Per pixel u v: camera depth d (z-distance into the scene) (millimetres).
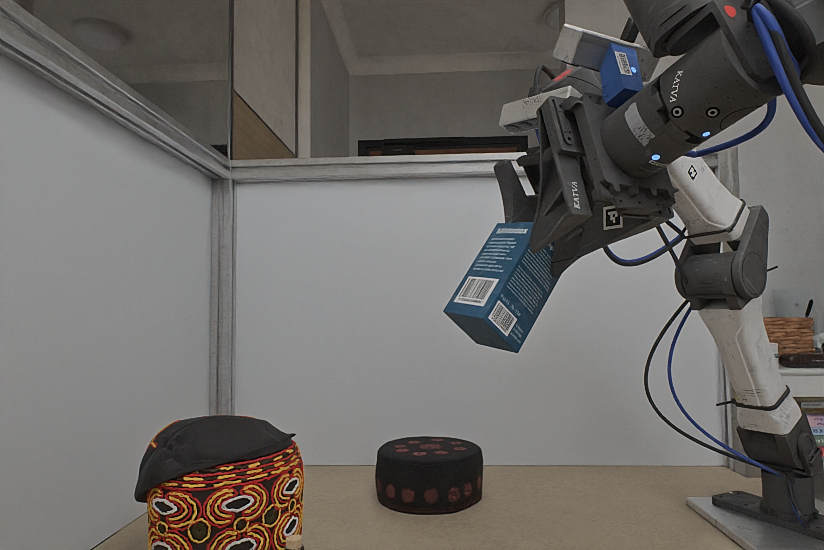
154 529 626
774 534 740
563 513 863
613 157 413
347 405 1162
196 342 1083
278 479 668
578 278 1155
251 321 1184
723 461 1114
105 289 791
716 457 1117
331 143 2881
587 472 1081
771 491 782
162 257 955
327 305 1178
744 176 1924
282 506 668
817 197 1906
